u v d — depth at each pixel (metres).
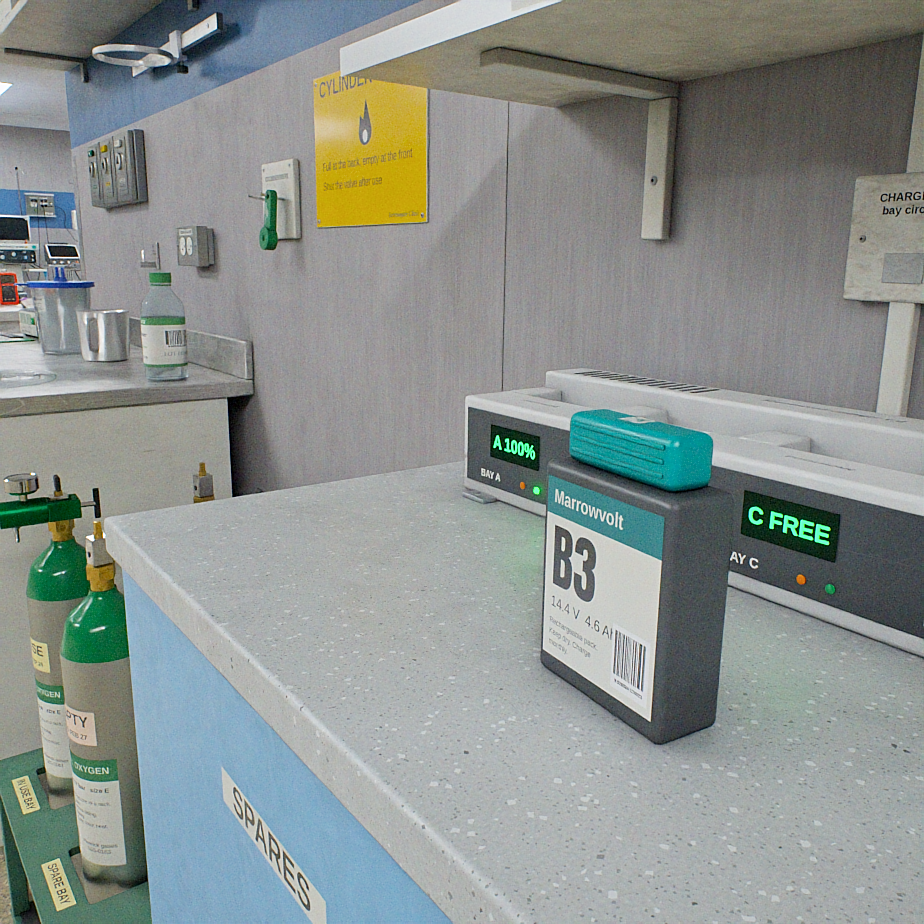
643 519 0.346
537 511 0.675
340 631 0.463
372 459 1.239
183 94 1.671
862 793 0.327
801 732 0.369
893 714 0.385
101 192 2.117
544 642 0.419
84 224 2.436
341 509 0.689
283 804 0.445
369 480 0.780
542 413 0.657
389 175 1.101
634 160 0.773
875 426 0.540
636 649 0.358
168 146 1.780
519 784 0.330
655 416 0.664
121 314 1.783
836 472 0.478
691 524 0.337
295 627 0.468
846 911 0.267
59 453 1.392
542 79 0.657
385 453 1.206
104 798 1.050
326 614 0.485
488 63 0.617
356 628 0.467
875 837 0.302
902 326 0.584
